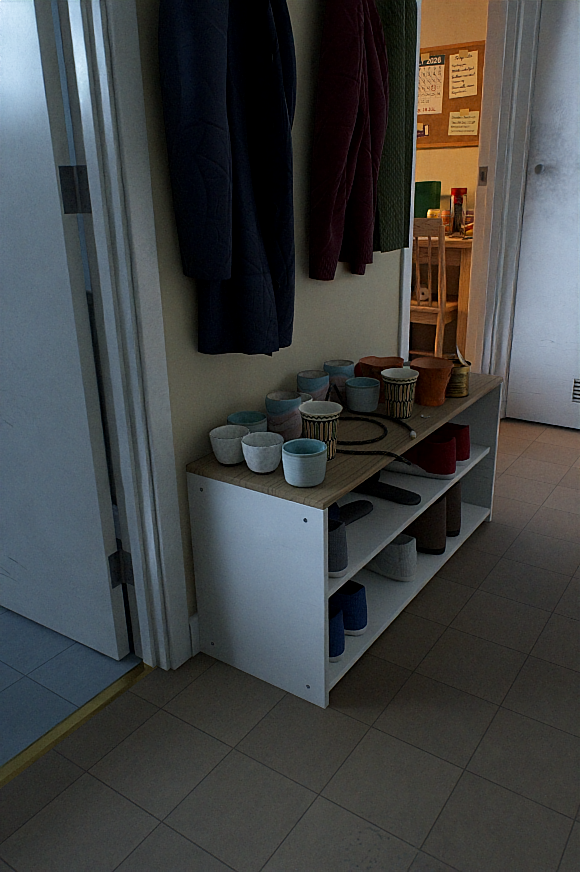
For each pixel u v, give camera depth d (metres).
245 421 1.515
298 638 1.378
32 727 1.364
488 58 2.601
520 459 2.595
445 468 1.818
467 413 2.066
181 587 1.481
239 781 1.231
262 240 1.345
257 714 1.385
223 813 1.170
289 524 1.300
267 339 1.374
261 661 1.462
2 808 1.188
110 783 1.233
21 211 1.265
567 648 1.557
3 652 1.585
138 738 1.331
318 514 1.253
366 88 1.565
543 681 1.458
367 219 1.640
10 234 1.300
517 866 1.069
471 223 3.197
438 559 1.842
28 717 1.390
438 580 1.830
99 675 1.504
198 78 1.111
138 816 1.168
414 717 1.368
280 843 1.115
